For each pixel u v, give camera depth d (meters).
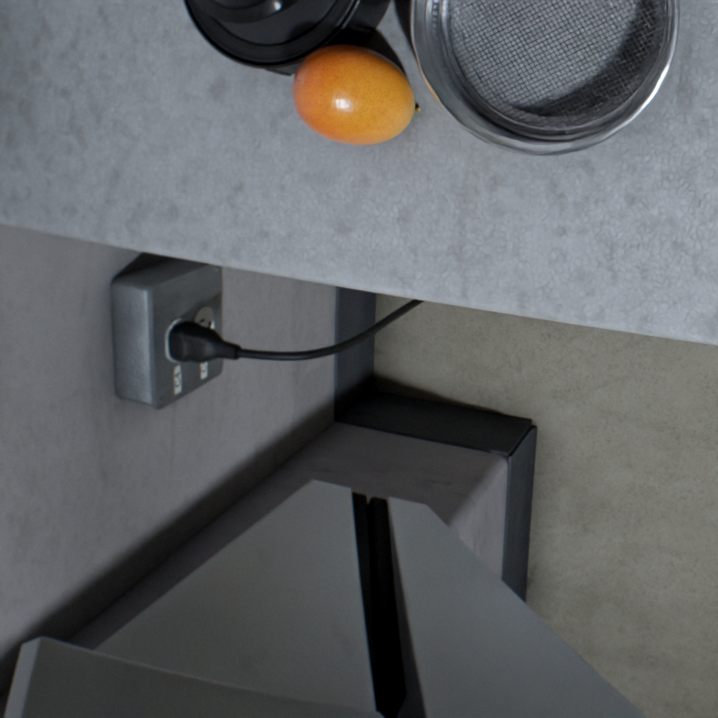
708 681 1.243
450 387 1.215
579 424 1.200
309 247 0.295
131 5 0.290
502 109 0.277
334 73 0.249
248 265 0.300
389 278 0.293
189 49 0.289
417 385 1.221
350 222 0.292
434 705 0.075
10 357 0.576
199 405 0.835
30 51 0.299
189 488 0.825
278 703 0.065
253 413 0.938
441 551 0.099
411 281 0.292
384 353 1.220
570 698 0.084
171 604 0.072
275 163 0.292
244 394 0.917
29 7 0.296
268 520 0.091
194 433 0.829
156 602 0.072
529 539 1.237
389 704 0.080
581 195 0.280
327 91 0.248
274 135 0.290
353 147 0.287
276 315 0.968
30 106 0.302
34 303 0.598
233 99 0.290
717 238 0.277
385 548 0.098
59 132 0.302
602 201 0.280
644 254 0.281
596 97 0.275
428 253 0.290
